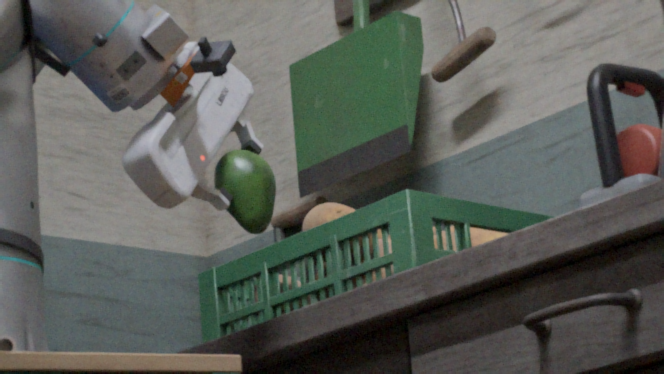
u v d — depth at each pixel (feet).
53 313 9.191
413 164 8.798
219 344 6.723
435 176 8.669
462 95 8.604
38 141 9.432
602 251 5.486
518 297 5.702
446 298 5.899
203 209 10.042
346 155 8.666
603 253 5.464
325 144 8.796
